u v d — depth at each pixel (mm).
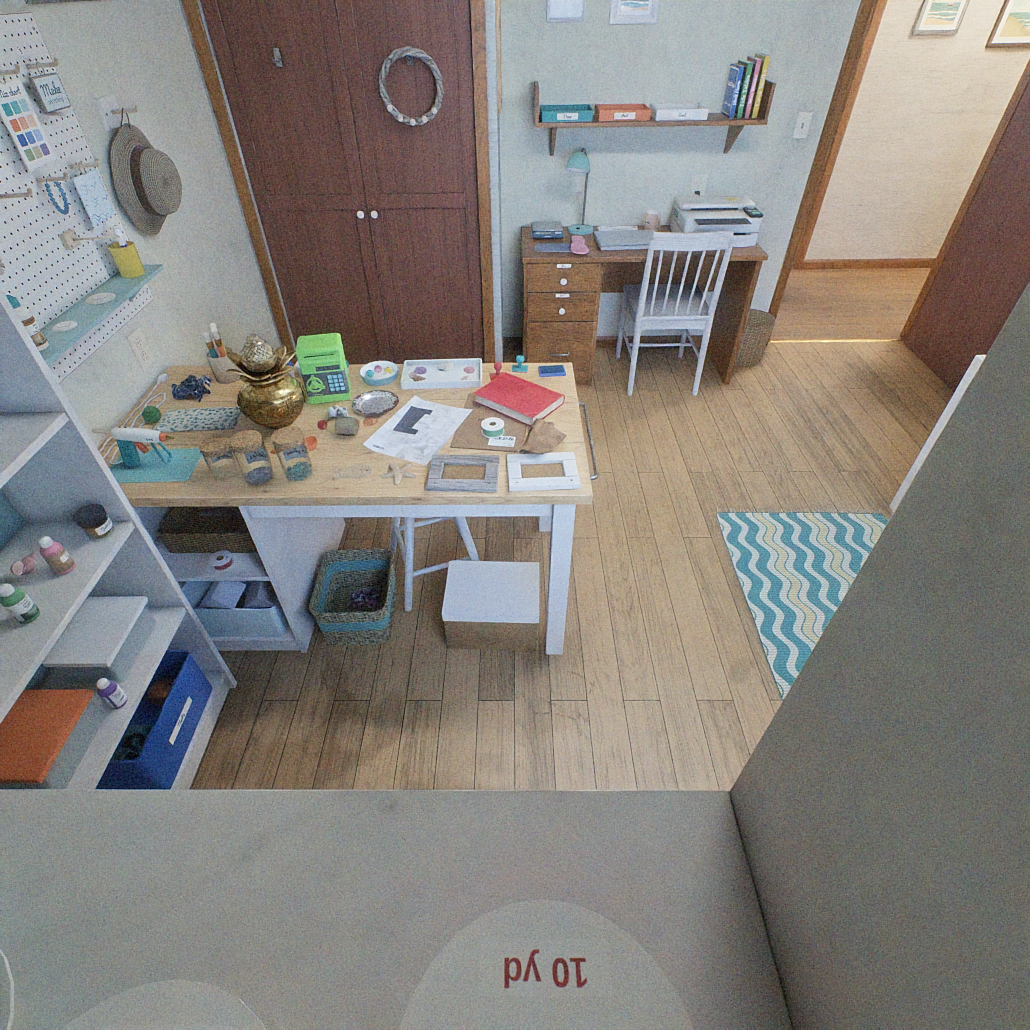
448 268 2856
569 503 1554
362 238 2758
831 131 2963
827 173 4257
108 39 1799
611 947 172
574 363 3300
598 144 3015
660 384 3416
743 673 1996
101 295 1646
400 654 2070
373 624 2014
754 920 207
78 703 1347
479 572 2084
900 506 133
